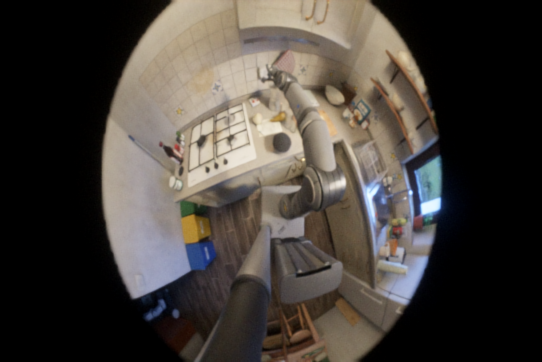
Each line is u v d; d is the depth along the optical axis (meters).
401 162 0.385
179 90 0.402
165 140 0.618
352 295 0.608
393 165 0.490
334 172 0.168
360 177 0.607
